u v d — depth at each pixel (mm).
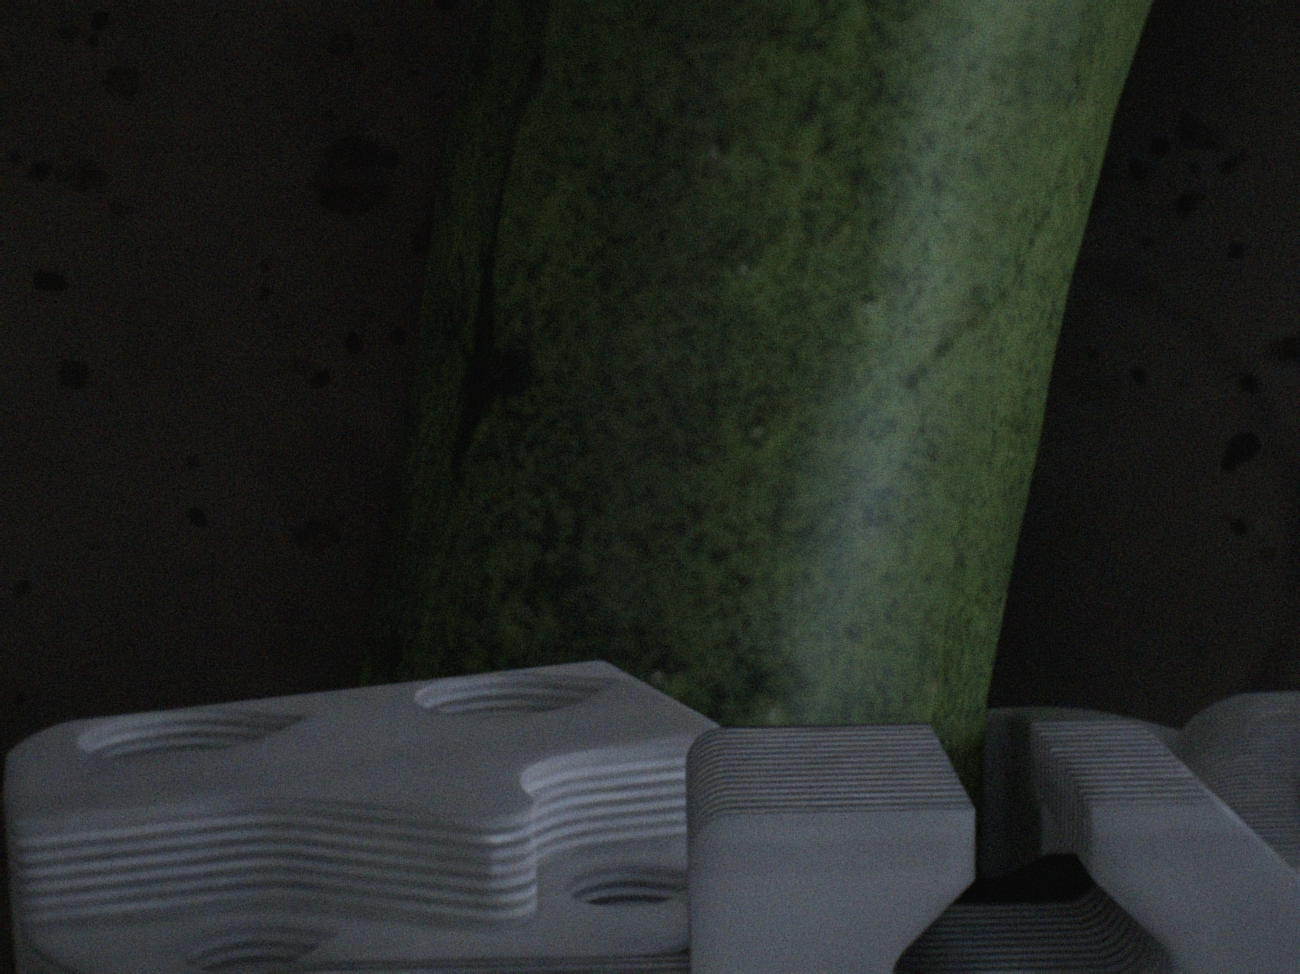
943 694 116
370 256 151
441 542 114
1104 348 150
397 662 116
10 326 151
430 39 153
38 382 150
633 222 111
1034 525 149
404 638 116
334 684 147
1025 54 115
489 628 110
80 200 152
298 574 148
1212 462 149
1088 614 148
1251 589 148
